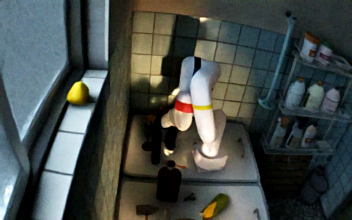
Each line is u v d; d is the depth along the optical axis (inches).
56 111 20.41
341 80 52.25
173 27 44.33
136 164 44.60
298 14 42.59
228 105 55.85
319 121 60.38
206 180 44.13
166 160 46.06
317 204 71.74
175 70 49.93
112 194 35.06
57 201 14.54
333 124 61.47
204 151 44.80
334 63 47.14
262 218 39.18
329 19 42.65
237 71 50.61
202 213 38.95
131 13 40.71
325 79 52.10
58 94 22.06
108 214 31.24
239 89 53.34
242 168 47.45
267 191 70.93
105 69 27.58
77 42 24.26
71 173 16.57
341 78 51.88
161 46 46.59
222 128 39.96
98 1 22.54
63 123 20.17
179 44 46.53
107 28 24.55
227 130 55.22
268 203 71.07
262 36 45.79
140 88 52.08
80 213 17.87
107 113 29.06
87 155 20.54
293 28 44.57
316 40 40.88
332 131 63.27
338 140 65.95
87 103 22.67
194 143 50.81
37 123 17.80
